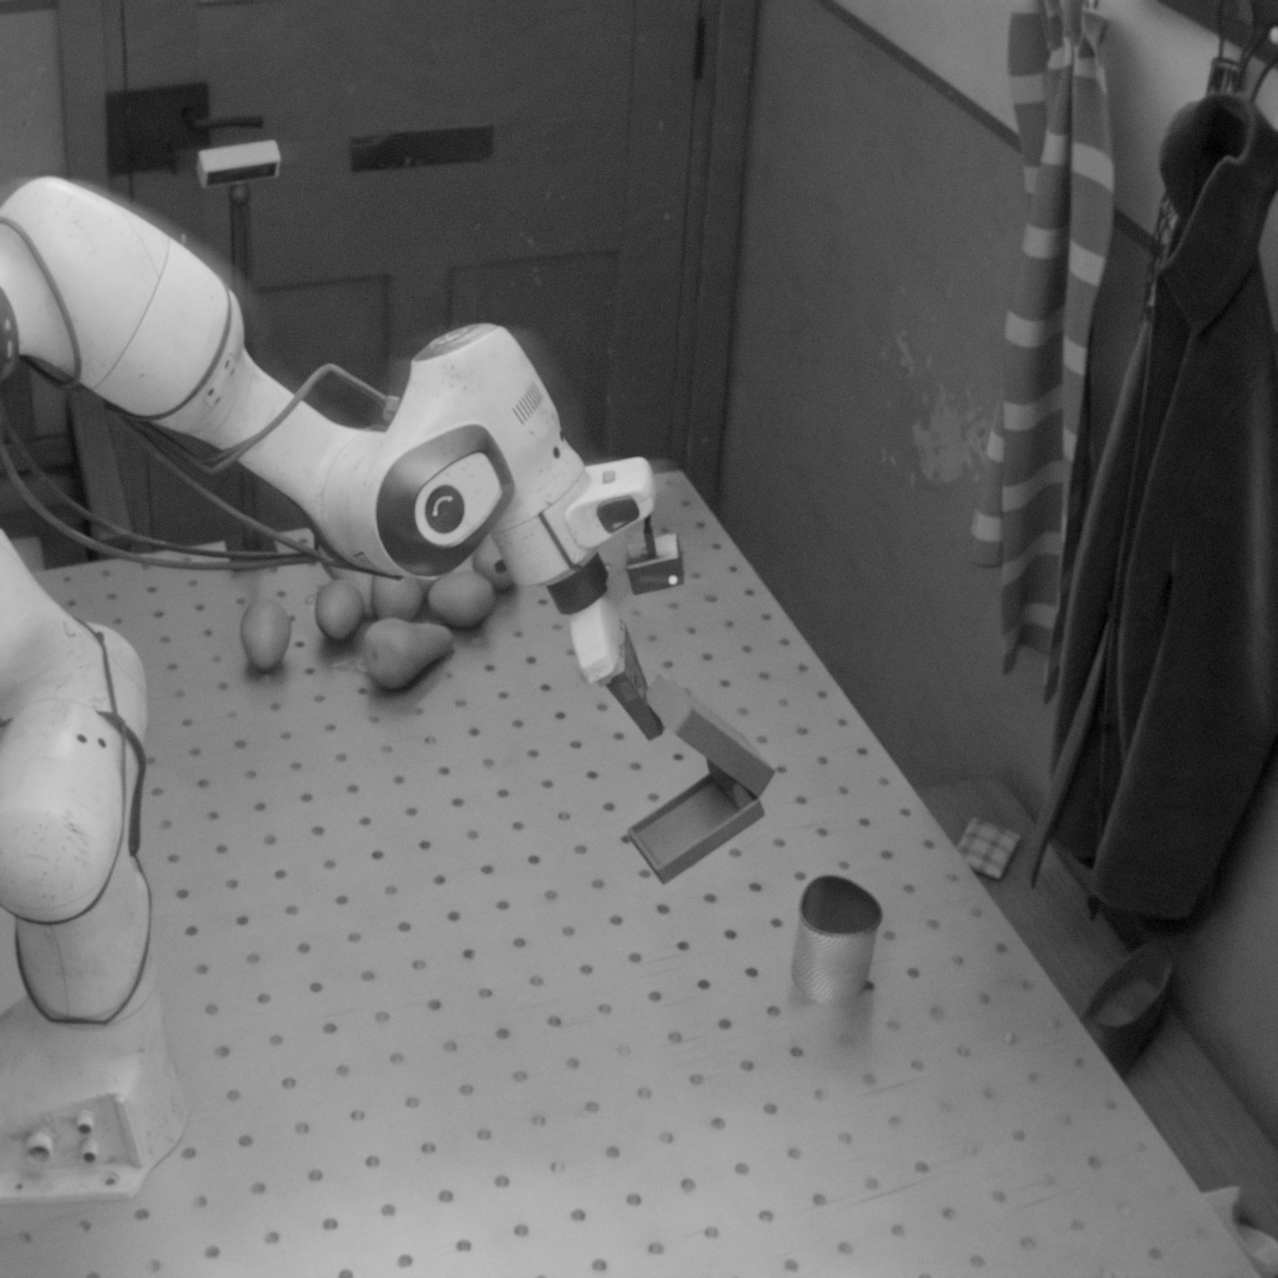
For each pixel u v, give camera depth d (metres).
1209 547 1.850
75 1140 1.477
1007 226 2.379
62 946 1.389
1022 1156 1.563
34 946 1.404
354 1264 1.448
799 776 1.978
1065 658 2.013
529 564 1.423
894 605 2.822
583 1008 1.692
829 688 2.109
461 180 3.008
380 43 2.855
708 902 1.814
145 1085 1.489
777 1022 1.687
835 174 2.835
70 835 1.276
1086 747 2.047
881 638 2.877
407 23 2.854
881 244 2.721
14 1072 1.461
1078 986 2.208
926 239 2.590
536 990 1.708
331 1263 1.447
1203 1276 1.457
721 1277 1.454
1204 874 1.987
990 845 2.387
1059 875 2.373
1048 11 1.991
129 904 1.402
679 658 2.143
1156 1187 1.535
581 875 1.838
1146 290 2.044
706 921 1.792
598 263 3.171
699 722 1.447
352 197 2.959
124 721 1.361
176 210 2.869
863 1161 1.556
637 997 1.706
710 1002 1.704
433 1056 1.635
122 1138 1.485
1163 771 1.927
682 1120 1.588
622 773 1.970
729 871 1.852
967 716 2.640
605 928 1.779
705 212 3.176
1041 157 2.106
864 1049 1.663
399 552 1.354
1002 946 1.781
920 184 2.586
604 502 1.410
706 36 3.030
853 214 2.795
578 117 3.024
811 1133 1.580
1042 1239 1.490
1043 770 2.453
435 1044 1.647
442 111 2.942
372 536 1.362
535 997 1.701
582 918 1.789
